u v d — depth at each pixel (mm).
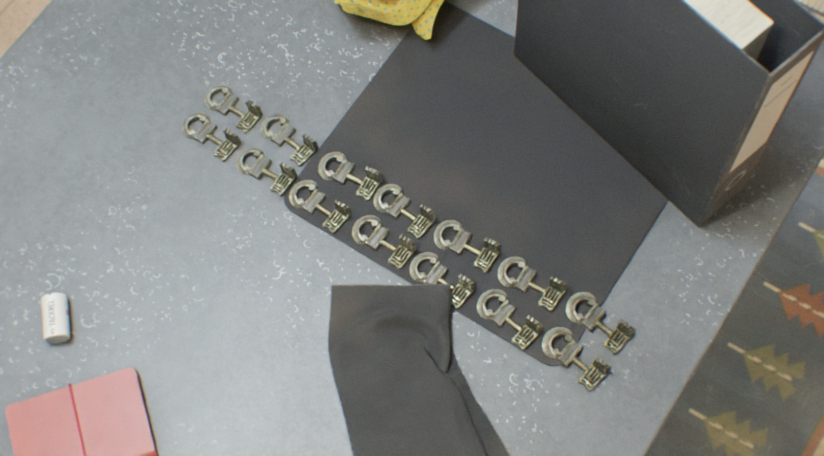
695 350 1190
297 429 1178
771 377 1960
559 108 1299
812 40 954
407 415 1164
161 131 1316
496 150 1283
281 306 1229
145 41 1362
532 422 1169
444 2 1359
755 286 2022
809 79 1301
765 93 974
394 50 1337
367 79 1328
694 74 1036
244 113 1313
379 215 1260
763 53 1054
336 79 1330
